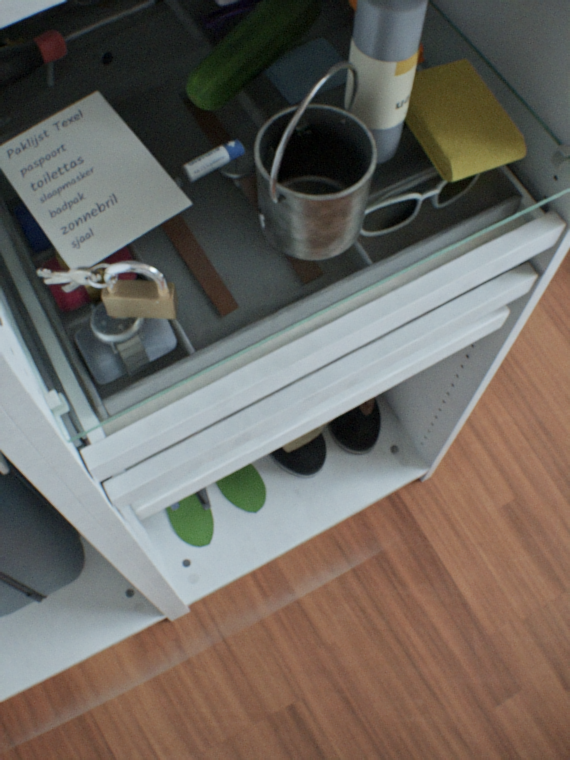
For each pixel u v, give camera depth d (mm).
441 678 1345
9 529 908
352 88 588
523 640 1371
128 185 642
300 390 752
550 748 1297
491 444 1511
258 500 1378
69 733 1294
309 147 612
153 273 548
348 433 1385
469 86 661
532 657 1359
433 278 695
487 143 637
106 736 1294
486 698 1332
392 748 1298
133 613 1301
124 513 909
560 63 621
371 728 1311
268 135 574
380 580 1410
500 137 640
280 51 671
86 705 1314
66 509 657
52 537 1050
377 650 1363
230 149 641
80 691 1323
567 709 1323
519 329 930
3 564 991
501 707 1325
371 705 1326
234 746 1295
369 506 1462
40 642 1277
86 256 616
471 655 1361
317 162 629
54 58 686
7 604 1147
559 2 583
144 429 638
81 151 654
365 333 687
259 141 559
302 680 1341
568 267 1663
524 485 1481
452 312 786
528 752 1294
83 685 1327
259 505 1375
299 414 779
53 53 681
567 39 598
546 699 1330
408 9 505
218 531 1358
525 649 1365
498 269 727
